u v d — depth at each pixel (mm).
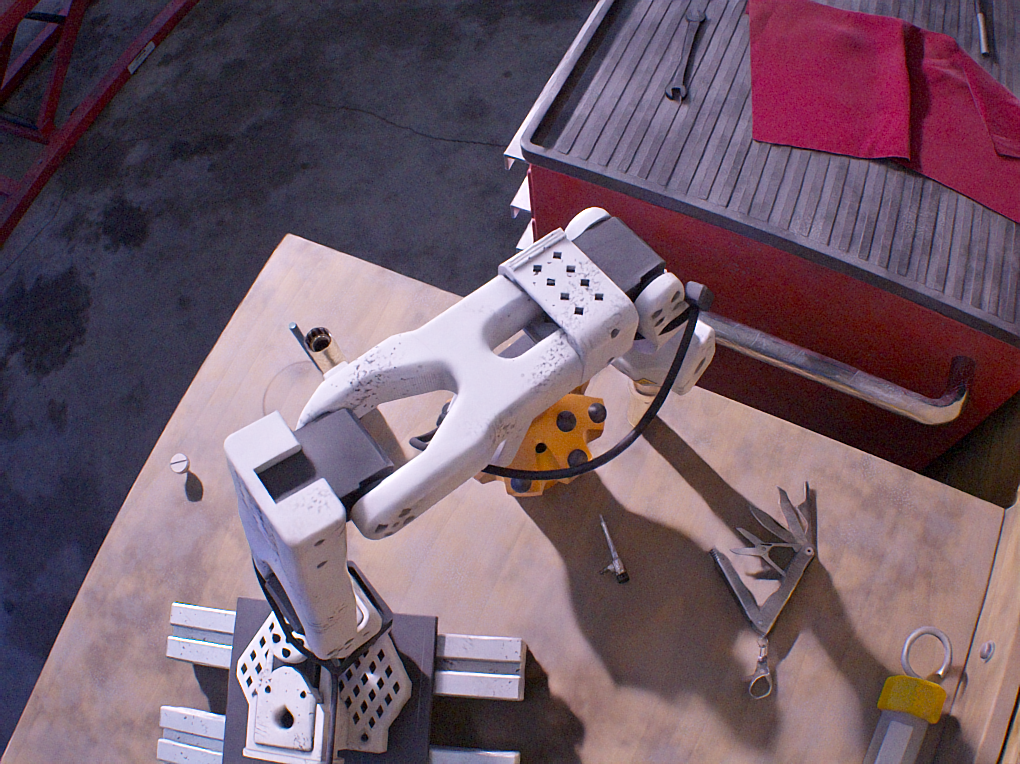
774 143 578
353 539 541
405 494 268
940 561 501
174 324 1659
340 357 557
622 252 307
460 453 275
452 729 482
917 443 698
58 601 1403
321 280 633
